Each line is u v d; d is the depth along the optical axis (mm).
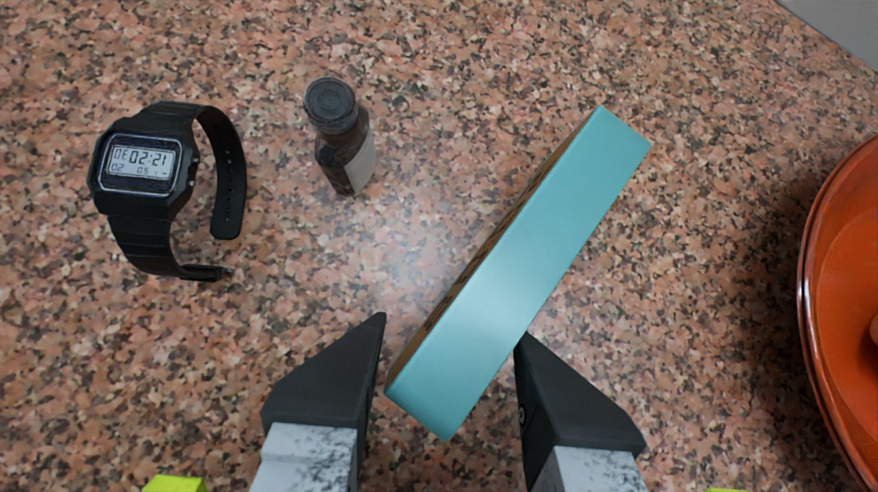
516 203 194
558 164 153
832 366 202
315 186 204
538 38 235
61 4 206
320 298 194
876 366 204
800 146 243
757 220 230
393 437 187
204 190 197
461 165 215
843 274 212
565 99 230
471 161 216
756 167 237
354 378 110
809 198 237
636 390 204
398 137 214
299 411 96
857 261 214
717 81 245
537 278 144
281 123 208
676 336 212
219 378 183
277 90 211
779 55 254
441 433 133
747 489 201
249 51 213
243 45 213
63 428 172
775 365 215
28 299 179
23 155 190
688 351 211
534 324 204
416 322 197
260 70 212
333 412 97
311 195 203
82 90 199
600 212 151
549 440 104
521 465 191
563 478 93
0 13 201
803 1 252
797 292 178
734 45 251
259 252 195
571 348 204
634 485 94
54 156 192
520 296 142
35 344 177
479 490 187
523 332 140
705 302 217
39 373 175
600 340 207
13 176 188
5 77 196
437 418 132
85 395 175
